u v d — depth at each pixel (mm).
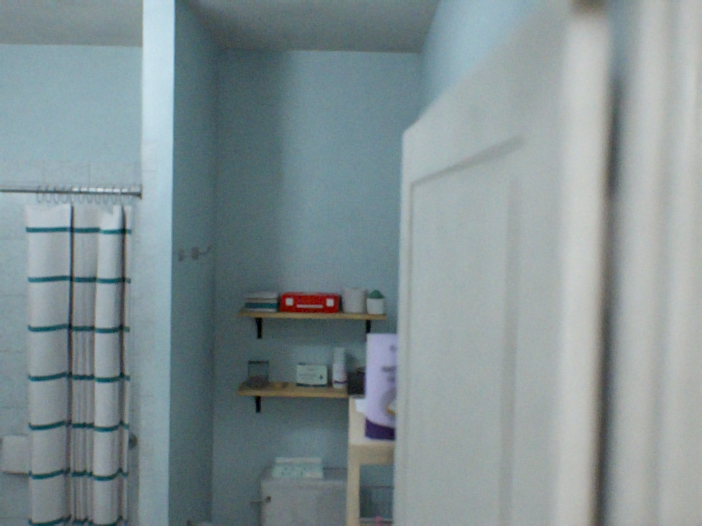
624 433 511
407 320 1389
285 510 2909
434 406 1102
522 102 678
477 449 833
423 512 1180
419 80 3033
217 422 3093
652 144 488
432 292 1137
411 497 1307
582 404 573
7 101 3036
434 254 1126
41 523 2259
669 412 466
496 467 752
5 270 3066
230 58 3029
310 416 3092
